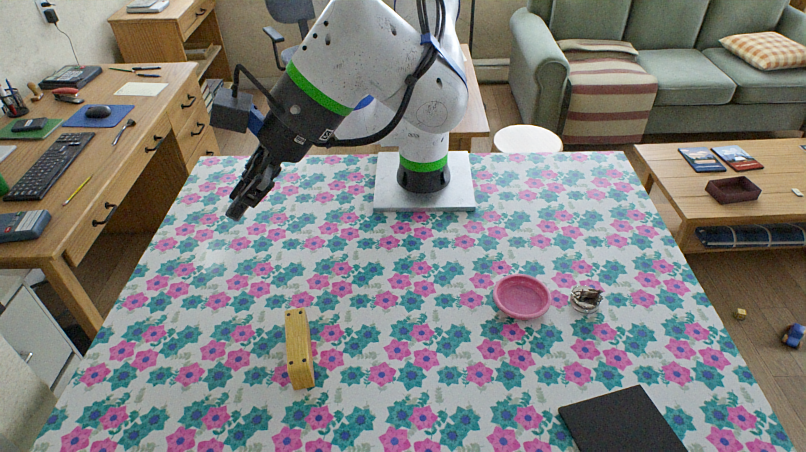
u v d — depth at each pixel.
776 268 2.399
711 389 0.943
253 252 1.253
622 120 3.011
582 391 0.946
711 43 3.326
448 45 0.715
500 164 1.522
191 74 2.456
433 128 0.706
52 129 2.034
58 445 0.889
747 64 3.061
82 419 0.926
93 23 2.903
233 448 0.878
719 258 2.457
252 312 1.108
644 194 1.395
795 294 2.275
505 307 1.092
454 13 0.838
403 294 1.138
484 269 1.191
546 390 0.949
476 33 3.724
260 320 1.091
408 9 0.813
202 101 2.630
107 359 1.024
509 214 1.343
